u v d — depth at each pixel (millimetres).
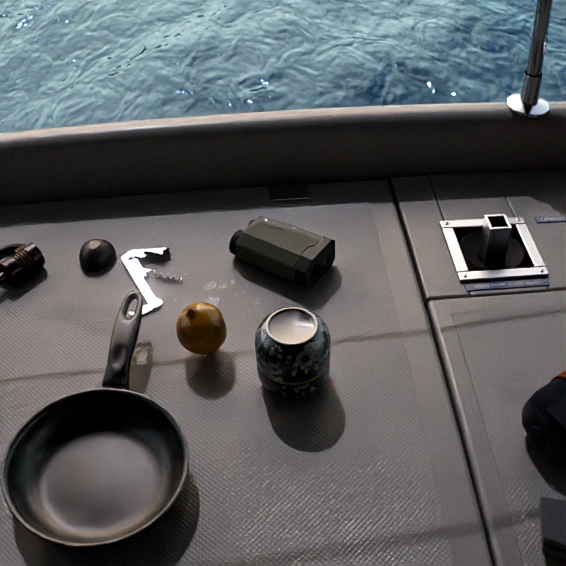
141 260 1076
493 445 830
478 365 918
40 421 832
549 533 716
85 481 803
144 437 845
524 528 750
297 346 833
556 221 1121
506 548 735
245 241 1040
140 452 833
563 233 1102
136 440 845
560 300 998
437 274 1043
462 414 867
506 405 871
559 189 1183
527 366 913
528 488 785
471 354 932
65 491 794
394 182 1203
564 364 913
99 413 860
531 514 761
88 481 803
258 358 864
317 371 857
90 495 790
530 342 942
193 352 914
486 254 1064
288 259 1010
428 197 1172
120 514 773
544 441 788
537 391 814
